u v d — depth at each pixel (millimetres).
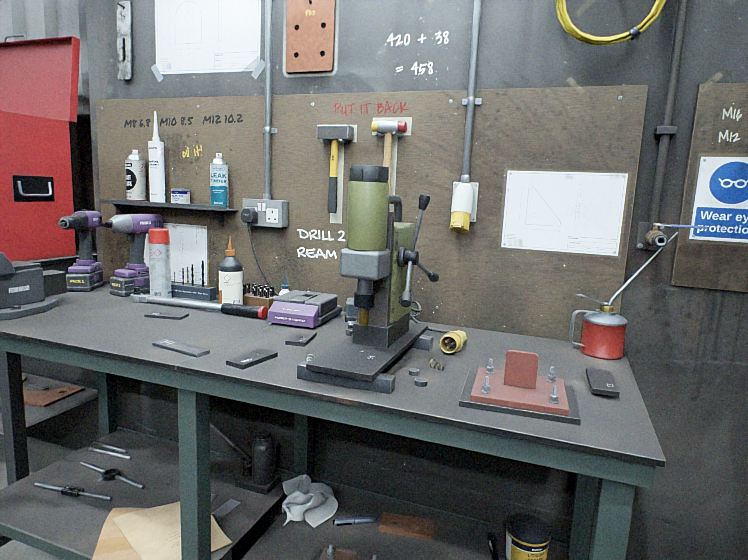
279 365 1117
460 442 901
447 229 1482
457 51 1420
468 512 1602
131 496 1618
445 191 1469
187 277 1735
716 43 1210
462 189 1407
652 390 1366
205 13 1682
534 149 1367
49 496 1600
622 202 1311
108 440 1959
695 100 1240
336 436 1734
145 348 1192
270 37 1573
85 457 1833
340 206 1590
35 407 2078
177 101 1749
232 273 1566
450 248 1487
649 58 1262
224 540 1428
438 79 1449
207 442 1180
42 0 2182
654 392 1365
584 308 1380
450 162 1452
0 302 1393
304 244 1654
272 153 1648
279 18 1594
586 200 1340
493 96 1386
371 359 1054
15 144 1724
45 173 1832
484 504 1580
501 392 954
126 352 1159
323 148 1583
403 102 1475
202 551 1204
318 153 1592
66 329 1315
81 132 2153
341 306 1638
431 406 936
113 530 1415
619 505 838
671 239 1273
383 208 1024
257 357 1133
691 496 1369
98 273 1822
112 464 1795
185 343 1242
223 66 1686
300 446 1695
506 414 916
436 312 1529
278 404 1027
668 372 1345
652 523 1413
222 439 1910
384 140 1511
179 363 1104
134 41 1799
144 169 1805
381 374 1004
